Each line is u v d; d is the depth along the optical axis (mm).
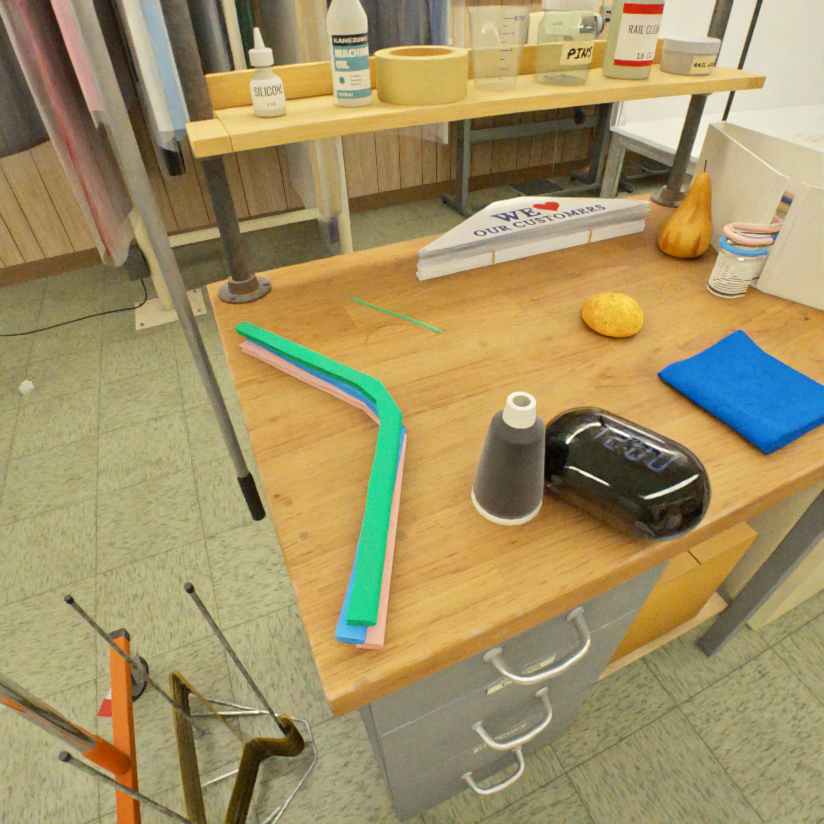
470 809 998
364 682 343
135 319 2384
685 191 3465
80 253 2749
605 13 3041
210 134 524
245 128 537
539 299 701
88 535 1500
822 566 1060
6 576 1398
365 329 655
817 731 1070
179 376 2055
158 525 1524
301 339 642
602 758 1057
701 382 536
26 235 2589
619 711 1124
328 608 382
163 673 1205
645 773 1032
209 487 1629
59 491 1626
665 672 1182
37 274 2720
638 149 2044
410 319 668
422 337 639
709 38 739
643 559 415
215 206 642
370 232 3028
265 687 1181
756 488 455
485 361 601
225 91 603
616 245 821
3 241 2559
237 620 1303
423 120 591
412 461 489
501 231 761
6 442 1796
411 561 410
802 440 497
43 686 1179
